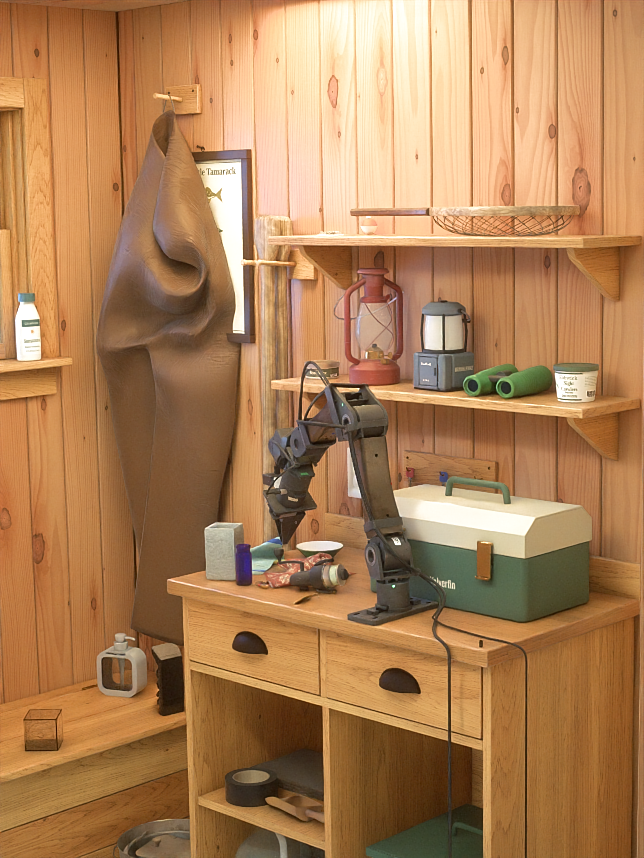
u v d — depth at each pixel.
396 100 3.554
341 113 3.671
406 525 3.243
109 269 4.022
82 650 4.271
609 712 3.218
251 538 4.043
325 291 3.769
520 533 3.049
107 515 4.293
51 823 3.713
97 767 3.797
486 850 2.981
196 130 4.013
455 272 3.494
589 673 3.155
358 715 3.172
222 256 3.955
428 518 3.206
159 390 4.027
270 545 3.605
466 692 2.966
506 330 3.417
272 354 3.793
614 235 3.165
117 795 3.849
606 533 3.298
